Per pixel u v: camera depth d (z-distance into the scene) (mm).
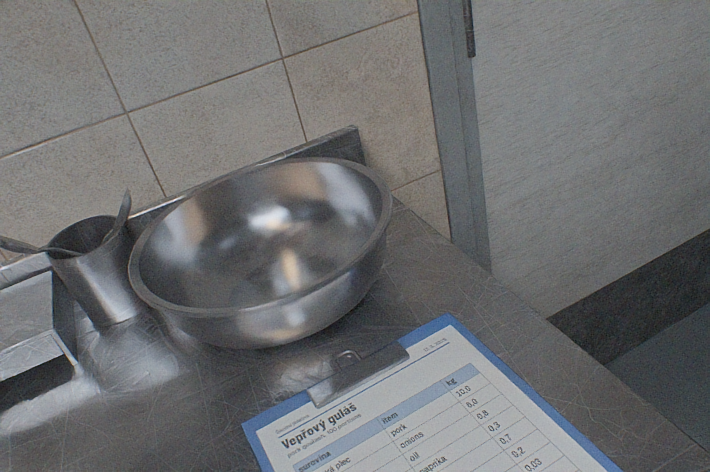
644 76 1093
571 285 1294
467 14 855
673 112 1177
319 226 735
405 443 472
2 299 681
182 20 702
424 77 883
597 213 1218
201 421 540
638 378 1486
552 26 948
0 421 594
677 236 1391
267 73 776
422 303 610
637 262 1366
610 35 1010
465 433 468
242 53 750
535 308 1274
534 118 1021
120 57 691
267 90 787
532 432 456
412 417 491
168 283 654
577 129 1080
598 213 1219
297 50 780
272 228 748
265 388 557
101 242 717
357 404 515
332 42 796
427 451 462
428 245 690
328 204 731
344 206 717
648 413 452
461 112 938
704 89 1187
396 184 952
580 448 436
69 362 649
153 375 604
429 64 863
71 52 666
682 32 1084
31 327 623
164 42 704
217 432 525
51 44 654
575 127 1075
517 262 1178
